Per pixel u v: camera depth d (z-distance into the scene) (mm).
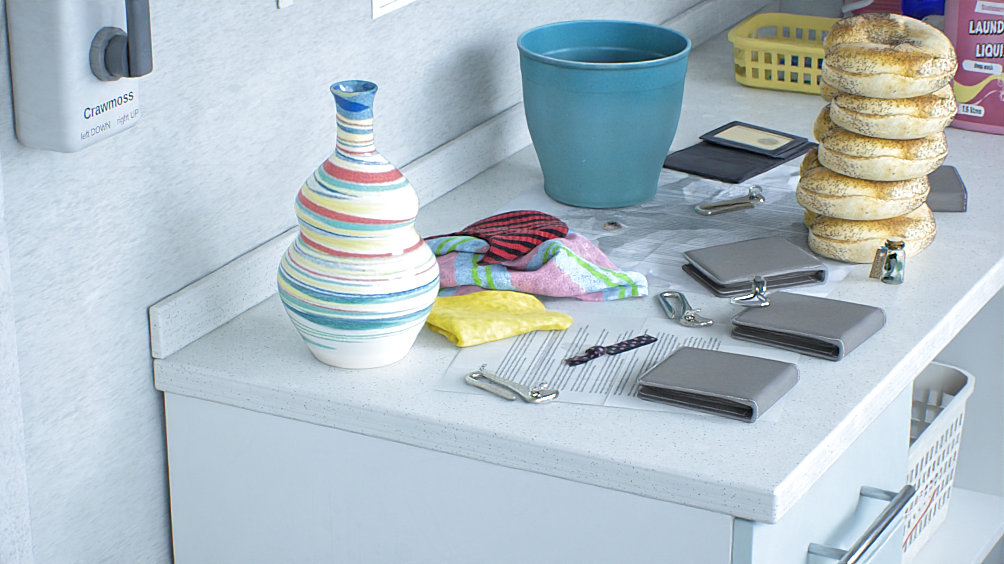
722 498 1960
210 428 2192
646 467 1984
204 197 2230
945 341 2286
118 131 1992
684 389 2076
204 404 2186
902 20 2397
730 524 1969
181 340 2208
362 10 2423
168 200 2179
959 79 2803
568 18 2843
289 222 2369
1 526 2030
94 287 2103
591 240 2476
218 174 2244
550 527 2053
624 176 2543
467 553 2104
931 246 2459
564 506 2040
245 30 2243
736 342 2221
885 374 2153
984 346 2796
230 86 2237
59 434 2094
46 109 1937
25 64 1931
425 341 2228
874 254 2400
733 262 2360
